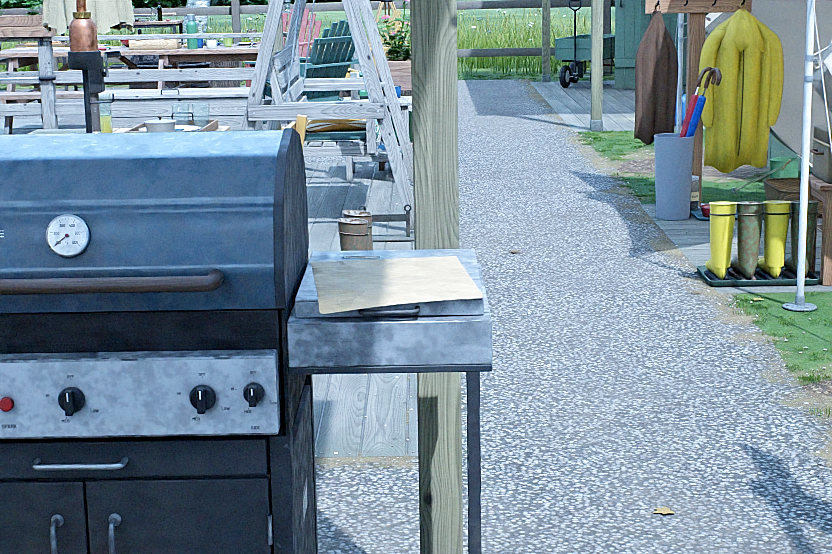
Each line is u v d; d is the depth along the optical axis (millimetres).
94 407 2316
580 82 17374
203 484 2382
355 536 3795
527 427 4652
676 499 4014
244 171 2362
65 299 2318
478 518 2827
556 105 14728
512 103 15028
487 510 3959
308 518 2723
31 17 10502
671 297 6385
